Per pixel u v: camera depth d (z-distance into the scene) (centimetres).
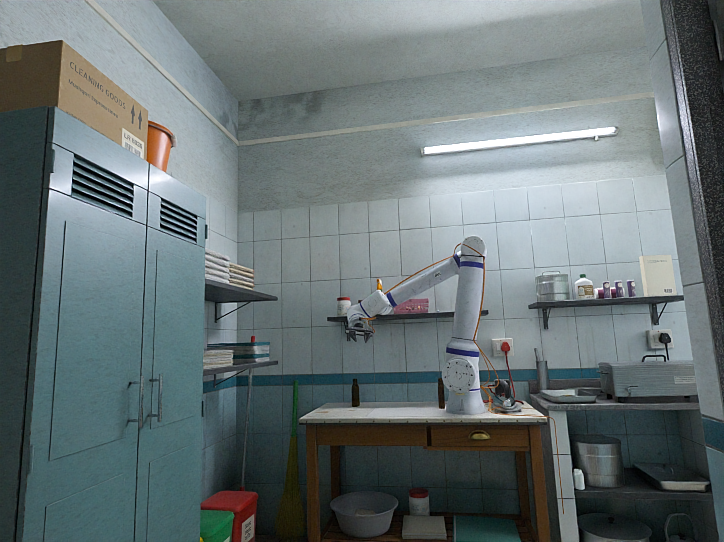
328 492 275.0
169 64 241.5
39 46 125.2
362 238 294.6
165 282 154.7
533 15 249.6
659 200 264.9
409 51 277.1
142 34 219.8
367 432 223.2
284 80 303.0
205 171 273.1
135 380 136.9
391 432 221.1
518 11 246.2
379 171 299.5
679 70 105.0
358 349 284.5
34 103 122.5
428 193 291.2
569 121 281.4
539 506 203.6
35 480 101.8
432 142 295.7
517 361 266.2
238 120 324.8
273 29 253.6
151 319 146.3
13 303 106.9
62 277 112.3
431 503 263.5
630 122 274.6
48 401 106.4
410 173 295.4
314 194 305.6
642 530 217.4
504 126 288.5
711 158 99.6
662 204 264.2
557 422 218.2
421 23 252.9
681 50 104.2
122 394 130.7
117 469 127.2
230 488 279.4
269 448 285.6
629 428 250.4
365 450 274.7
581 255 268.3
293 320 295.1
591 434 231.0
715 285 96.4
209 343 264.8
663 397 227.7
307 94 317.6
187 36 256.9
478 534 222.4
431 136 296.4
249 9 237.9
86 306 119.4
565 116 282.3
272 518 278.9
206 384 258.6
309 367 288.5
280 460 283.3
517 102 289.2
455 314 216.2
